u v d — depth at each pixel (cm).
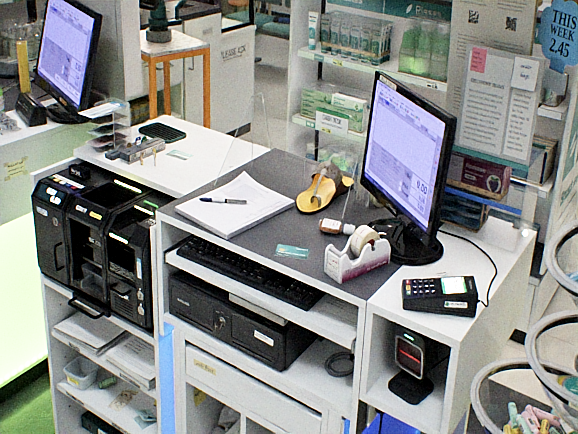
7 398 285.7
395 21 363.9
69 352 250.9
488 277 171.9
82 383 244.3
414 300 155.6
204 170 226.0
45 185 219.3
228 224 184.4
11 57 379.1
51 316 239.9
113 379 248.9
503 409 298.0
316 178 208.7
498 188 181.4
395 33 365.7
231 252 192.9
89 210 209.0
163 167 226.1
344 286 164.4
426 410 163.6
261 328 181.7
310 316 173.5
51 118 246.5
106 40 253.4
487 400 302.3
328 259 166.9
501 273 173.9
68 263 219.0
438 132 159.6
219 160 233.8
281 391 196.7
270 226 188.1
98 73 260.8
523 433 155.5
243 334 186.1
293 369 184.4
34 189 220.9
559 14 164.9
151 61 363.5
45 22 260.9
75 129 249.7
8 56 381.7
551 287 354.4
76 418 261.4
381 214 198.4
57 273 223.7
